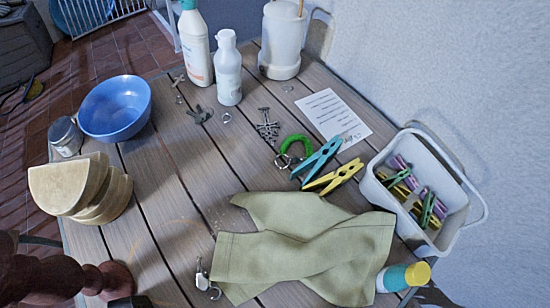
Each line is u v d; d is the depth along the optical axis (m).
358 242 0.309
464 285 0.443
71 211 0.223
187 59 0.484
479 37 0.259
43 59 1.638
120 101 0.476
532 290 0.337
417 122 0.457
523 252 0.318
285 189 0.386
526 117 0.247
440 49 0.338
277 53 0.493
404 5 0.362
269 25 0.453
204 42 0.438
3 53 1.347
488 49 0.254
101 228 0.324
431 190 0.369
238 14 1.039
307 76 0.562
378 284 0.254
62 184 0.228
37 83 1.486
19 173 1.067
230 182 0.391
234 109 0.490
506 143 0.278
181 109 0.486
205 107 0.491
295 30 0.448
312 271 0.286
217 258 0.305
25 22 1.320
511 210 0.305
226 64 0.407
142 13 2.290
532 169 0.264
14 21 1.265
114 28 2.110
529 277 0.330
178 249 0.318
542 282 0.320
